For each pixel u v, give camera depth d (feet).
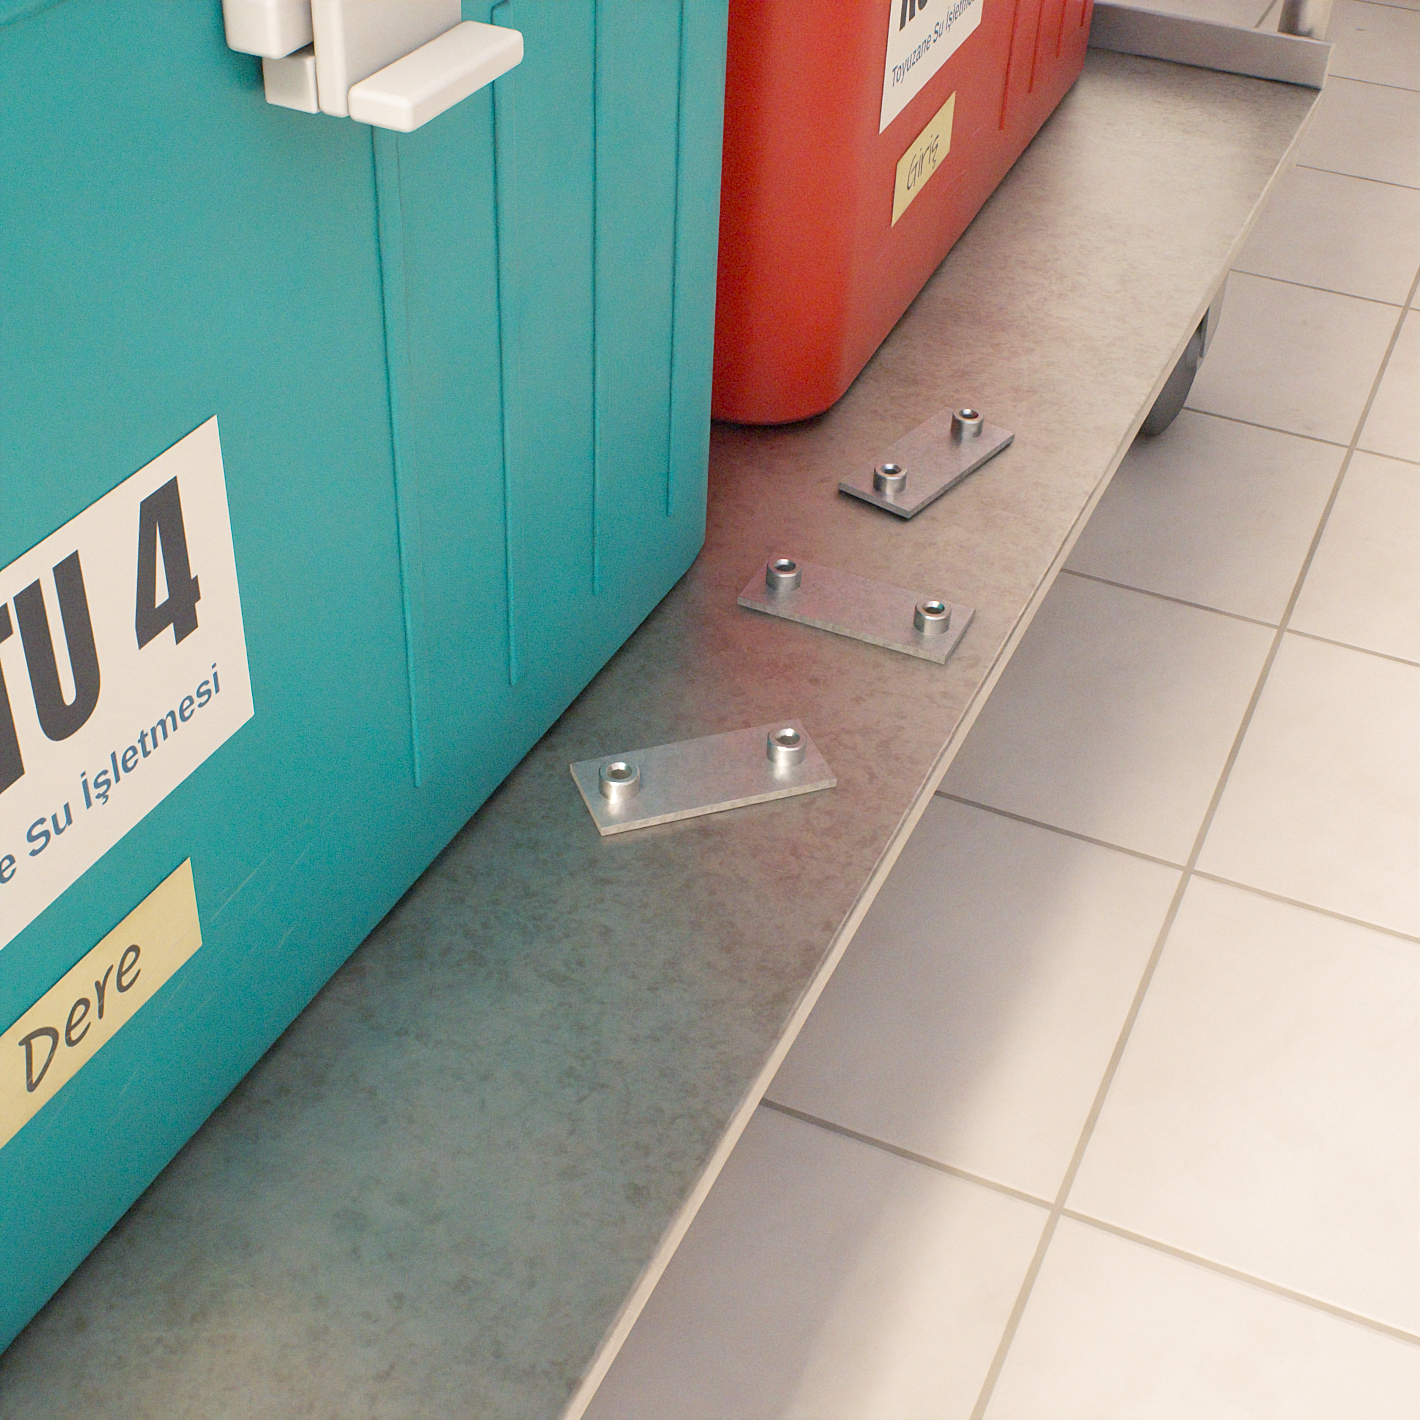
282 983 1.622
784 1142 2.439
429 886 1.814
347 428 1.466
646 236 1.848
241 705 1.440
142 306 1.210
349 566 1.526
